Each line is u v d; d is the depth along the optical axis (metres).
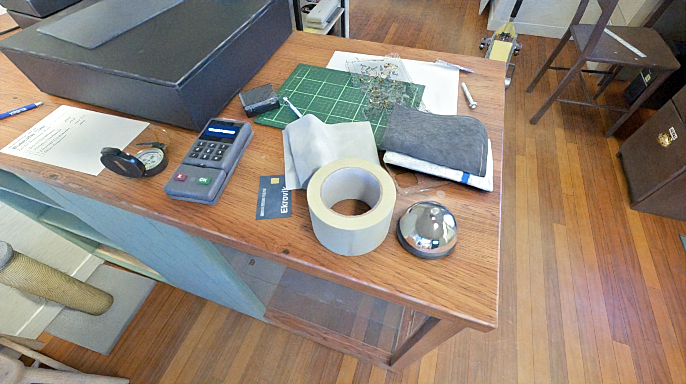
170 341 1.185
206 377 1.108
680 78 1.774
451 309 0.361
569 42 2.486
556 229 1.445
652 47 1.553
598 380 1.079
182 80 0.481
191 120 0.535
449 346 1.151
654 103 1.917
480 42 2.526
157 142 0.515
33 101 0.632
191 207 0.460
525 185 1.609
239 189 0.479
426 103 0.600
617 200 1.538
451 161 0.456
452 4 2.982
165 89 0.491
